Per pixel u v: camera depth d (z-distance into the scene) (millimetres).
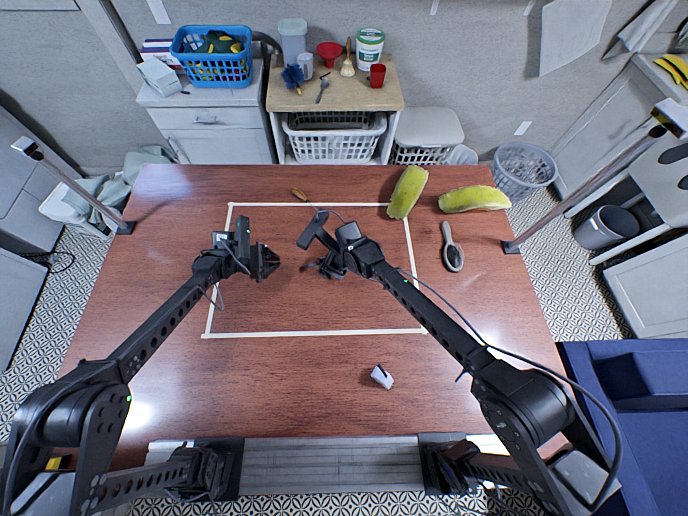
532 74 1684
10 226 1666
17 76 1569
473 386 365
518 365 885
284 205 1160
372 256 588
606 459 299
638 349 1079
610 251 1819
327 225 1118
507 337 925
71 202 1725
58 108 1750
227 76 1317
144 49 1345
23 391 1535
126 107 1763
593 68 1667
